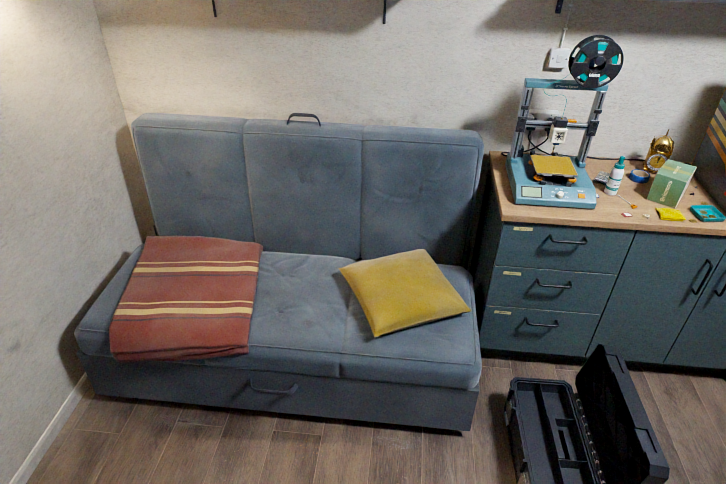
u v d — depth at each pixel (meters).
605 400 1.785
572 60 1.708
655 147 1.960
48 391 1.894
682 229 1.729
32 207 1.745
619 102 2.010
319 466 1.856
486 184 2.233
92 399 2.073
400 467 1.857
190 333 1.777
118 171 2.249
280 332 1.807
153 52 2.084
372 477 1.825
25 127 1.687
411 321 1.776
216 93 2.163
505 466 1.866
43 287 1.827
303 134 2.033
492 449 1.920
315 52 2.017
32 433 1.825
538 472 1.735
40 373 1.844
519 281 1.951
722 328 1.987
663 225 1.729
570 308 2.006
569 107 2.043
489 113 2.092
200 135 2.061
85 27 1.954
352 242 2.276
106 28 2.046
